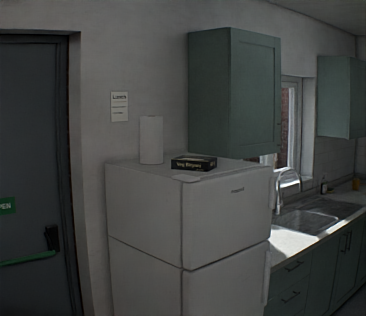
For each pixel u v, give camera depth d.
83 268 2.015
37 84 1.862
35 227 1.933
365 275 3.279
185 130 2.315
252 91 2.195
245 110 2.169
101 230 1.994
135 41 2.007
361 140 3.984
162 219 1.641
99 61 1.879
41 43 1.857
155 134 1.869
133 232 1.809
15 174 1.834
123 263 1.907
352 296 3.238
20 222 1.872
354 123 3.238
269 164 3.154
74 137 1.915
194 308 1.592
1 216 1.797
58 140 1.953
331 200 3.232
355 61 3.154
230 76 2.052
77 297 2.096
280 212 2.928
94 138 1.913
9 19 1.532
